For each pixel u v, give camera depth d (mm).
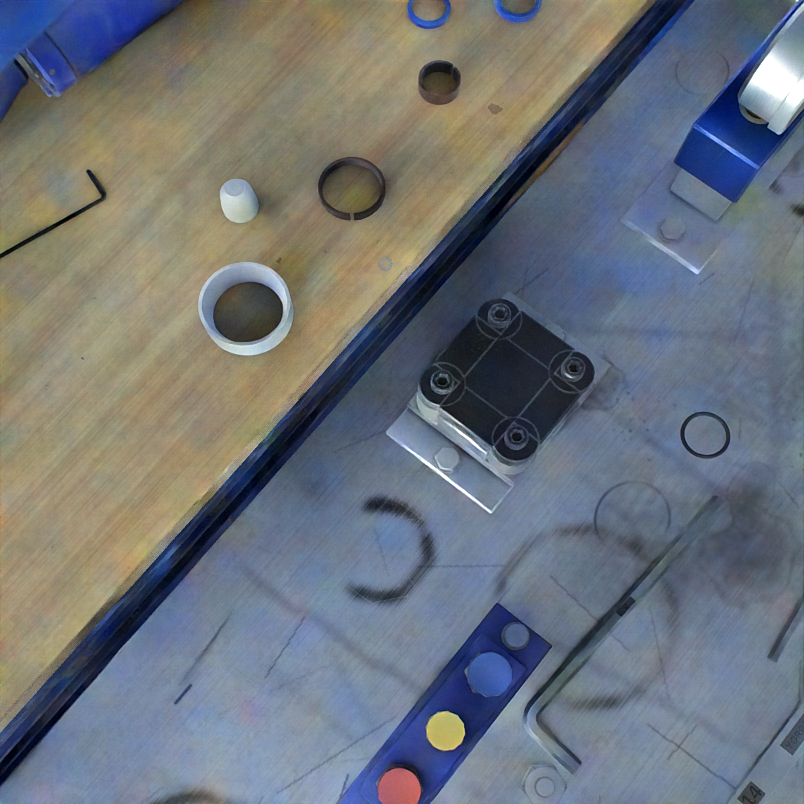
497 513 624
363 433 636
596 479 629
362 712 593
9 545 577
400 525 621
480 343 599
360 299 617
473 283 662
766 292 662
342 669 599
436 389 584
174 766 585
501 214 1024
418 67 658
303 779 583
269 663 600
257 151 642
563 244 670
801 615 602
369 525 621
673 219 661
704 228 667
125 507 583
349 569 614
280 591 611
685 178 650
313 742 589
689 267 663
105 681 597
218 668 599
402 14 668
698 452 634
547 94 653
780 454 634
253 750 587
